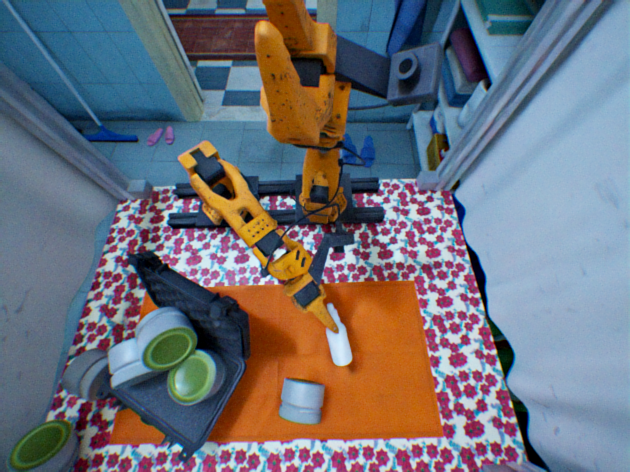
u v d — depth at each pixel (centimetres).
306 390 42.6
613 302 31.9
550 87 39.1
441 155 156.0
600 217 34.1
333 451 45.1
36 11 134.2
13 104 41.1
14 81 40.5
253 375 50.0
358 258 59.7
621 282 30.7
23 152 46.4
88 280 145.9
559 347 41.3
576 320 37.3
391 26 131.5
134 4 130.6
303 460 44.6
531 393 43.8
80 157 52.4
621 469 31.7
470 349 51.5
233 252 60.8
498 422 46.5
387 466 44.1
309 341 52.4
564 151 36.9
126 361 38.4
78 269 56.6
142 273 40.5
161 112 189.8
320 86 16.5
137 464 44.7
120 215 65.4
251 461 44.7
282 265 37.5
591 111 33.3
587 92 35.1
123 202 67.0
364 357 51.1
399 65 19.1
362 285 57.0
